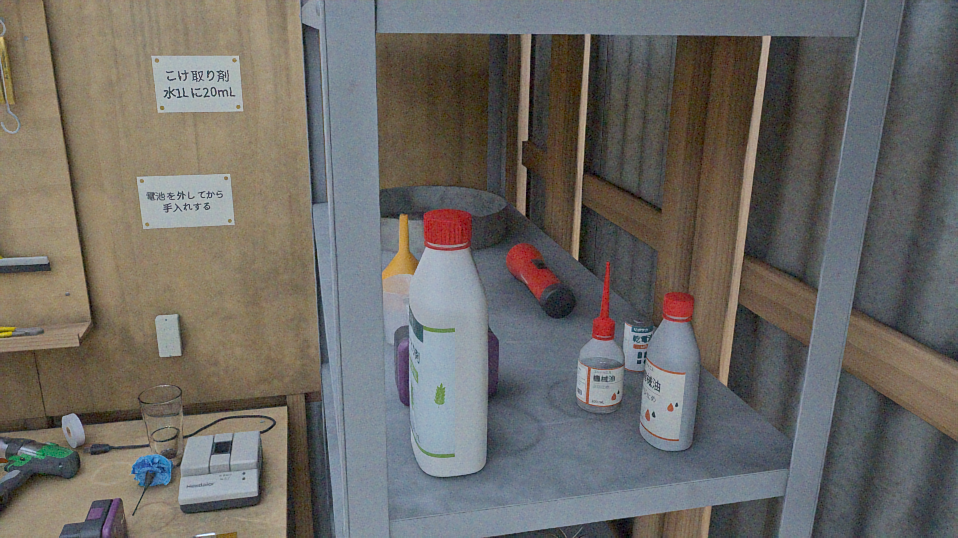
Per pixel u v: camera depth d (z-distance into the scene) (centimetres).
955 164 66.2
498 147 179.4
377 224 55.4
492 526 66.3
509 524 66.6
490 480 69.4
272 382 191.4
